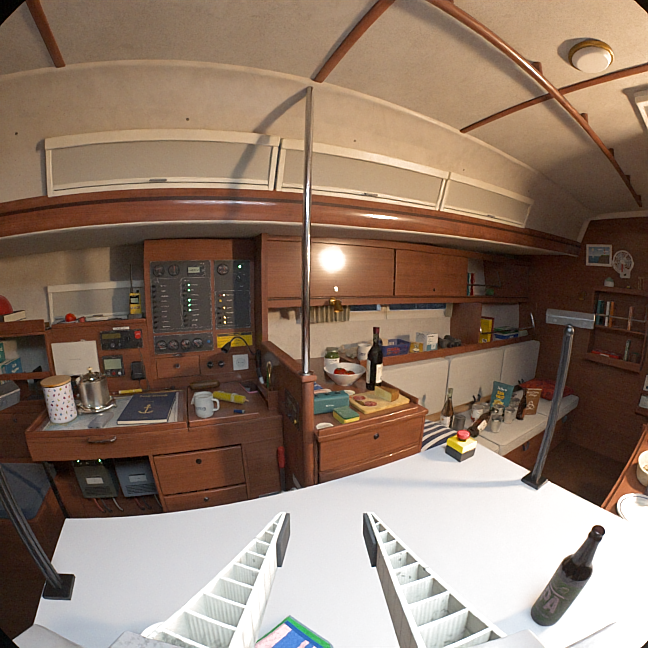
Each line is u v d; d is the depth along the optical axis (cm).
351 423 103.5
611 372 188.2
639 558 32.0
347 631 33.9
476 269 252.9
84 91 57.3
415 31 56.3
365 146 108.6
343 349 202.4
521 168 136.2
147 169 82.8
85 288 133.3
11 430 99.7
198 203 93.3
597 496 143.6
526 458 181.6
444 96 86.8
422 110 98.1
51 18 29.9
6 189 61.5
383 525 11.4
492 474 74.6
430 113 99.7
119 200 81.5
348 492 71.5
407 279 191.2
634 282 166.5
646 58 35.2
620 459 172.6
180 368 146.7
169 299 139.2
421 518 60.8
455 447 84.2
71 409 96.8
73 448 86.7
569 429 220.1
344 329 207.5
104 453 92.7
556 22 39.1
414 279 193.8
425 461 84.4
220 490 116.0
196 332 147.9
